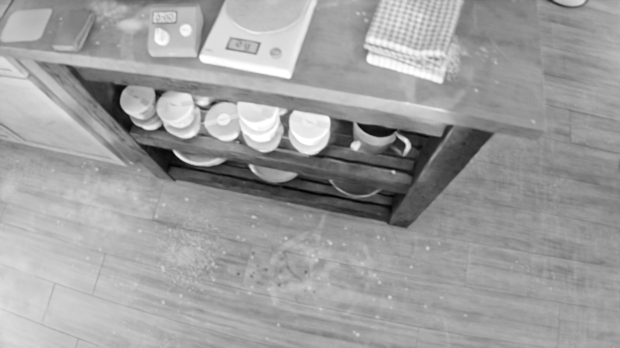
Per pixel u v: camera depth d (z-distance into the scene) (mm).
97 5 801
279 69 683
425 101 673
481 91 676
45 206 1654
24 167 1731
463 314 1417
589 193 1554
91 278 1530
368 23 740
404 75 694
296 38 705
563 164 1608
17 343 1441
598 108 1698
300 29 712
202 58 706
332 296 1469
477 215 1550
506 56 701
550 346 1350
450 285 1458
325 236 1553
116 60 742
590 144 1635
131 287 1512
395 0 672
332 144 1193
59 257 1567
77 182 1688
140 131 1233
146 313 1473
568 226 1510
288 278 1501
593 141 1639
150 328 1452
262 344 1417
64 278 1534
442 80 675
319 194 1616
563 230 1505
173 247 1564
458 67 696
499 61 698
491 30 724
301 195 1513
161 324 1456
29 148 1766
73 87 978
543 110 657
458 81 685
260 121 999
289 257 1530
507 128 666
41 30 783
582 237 1490
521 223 1527
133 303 1489
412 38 650
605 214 1517
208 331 1441
